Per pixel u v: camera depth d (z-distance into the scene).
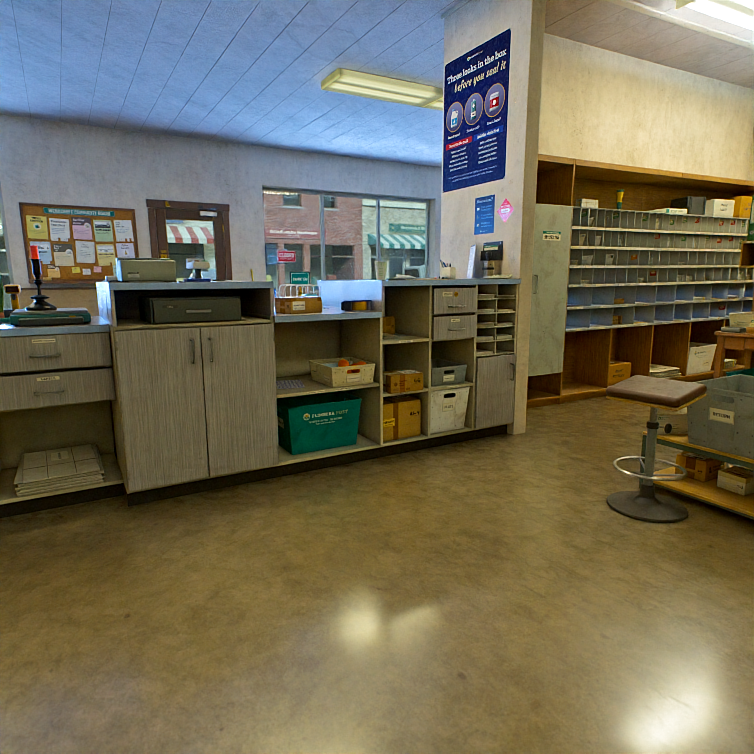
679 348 5.702
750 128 6.034
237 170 8.002
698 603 1.896
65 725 1.407
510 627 1.765
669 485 2.766
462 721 1.399
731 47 4.848
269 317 2.887
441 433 3.595
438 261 9.985
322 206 8.917
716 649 1.667
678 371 5.608
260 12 4.079
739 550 2.258
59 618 1.843
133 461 2.635
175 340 2.645
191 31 4.384
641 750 1.318
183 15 4.126
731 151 5.935
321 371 3.271
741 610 1.859
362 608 1.870
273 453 2.985
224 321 2.769
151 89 5.703
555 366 4.695
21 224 6.822
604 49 4.812
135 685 1.536
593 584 2.009
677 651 1.657
